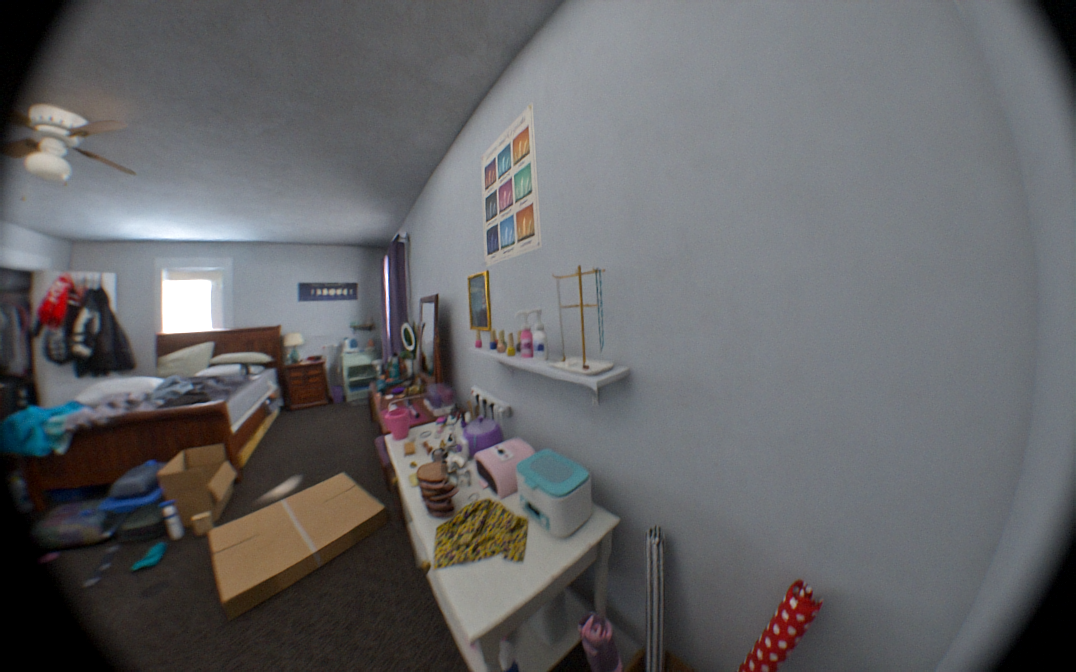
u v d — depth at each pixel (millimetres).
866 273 294
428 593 907
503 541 524
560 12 772
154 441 1076
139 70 487
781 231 386
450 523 567
